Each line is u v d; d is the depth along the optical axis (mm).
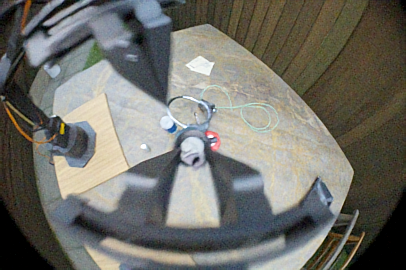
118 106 513
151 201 51
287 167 415
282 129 510
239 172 68
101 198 299
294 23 545
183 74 642
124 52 71
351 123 432
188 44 793
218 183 95
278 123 526
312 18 437
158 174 64
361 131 368
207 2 988
